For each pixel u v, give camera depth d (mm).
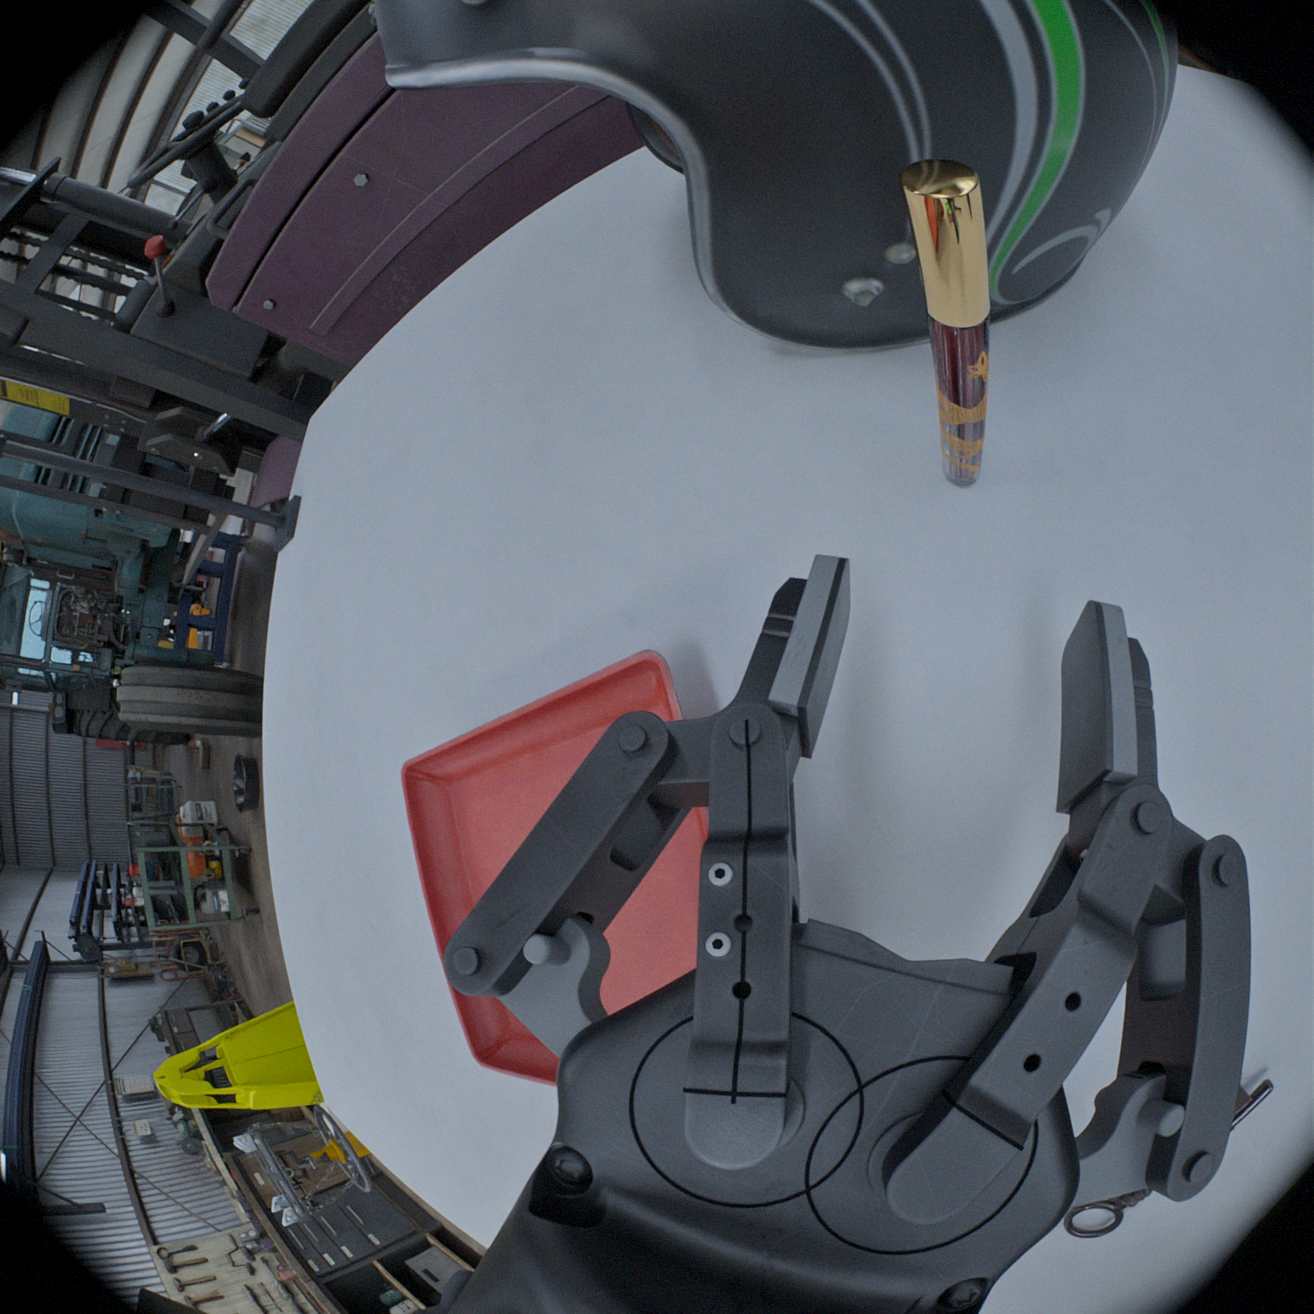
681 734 88
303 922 405
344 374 768
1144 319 105
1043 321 132
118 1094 1339
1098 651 66
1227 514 93
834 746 168
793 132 66
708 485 207
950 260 62
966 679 147
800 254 111
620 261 260
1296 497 70
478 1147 244
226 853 2373
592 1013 69
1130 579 117
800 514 184
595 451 244
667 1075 53
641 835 95
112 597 2005
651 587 216
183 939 3659
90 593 2150
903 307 132
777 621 96
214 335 551
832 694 171
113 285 560
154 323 433
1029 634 136
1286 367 62
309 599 439
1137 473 114
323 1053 395
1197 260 80
